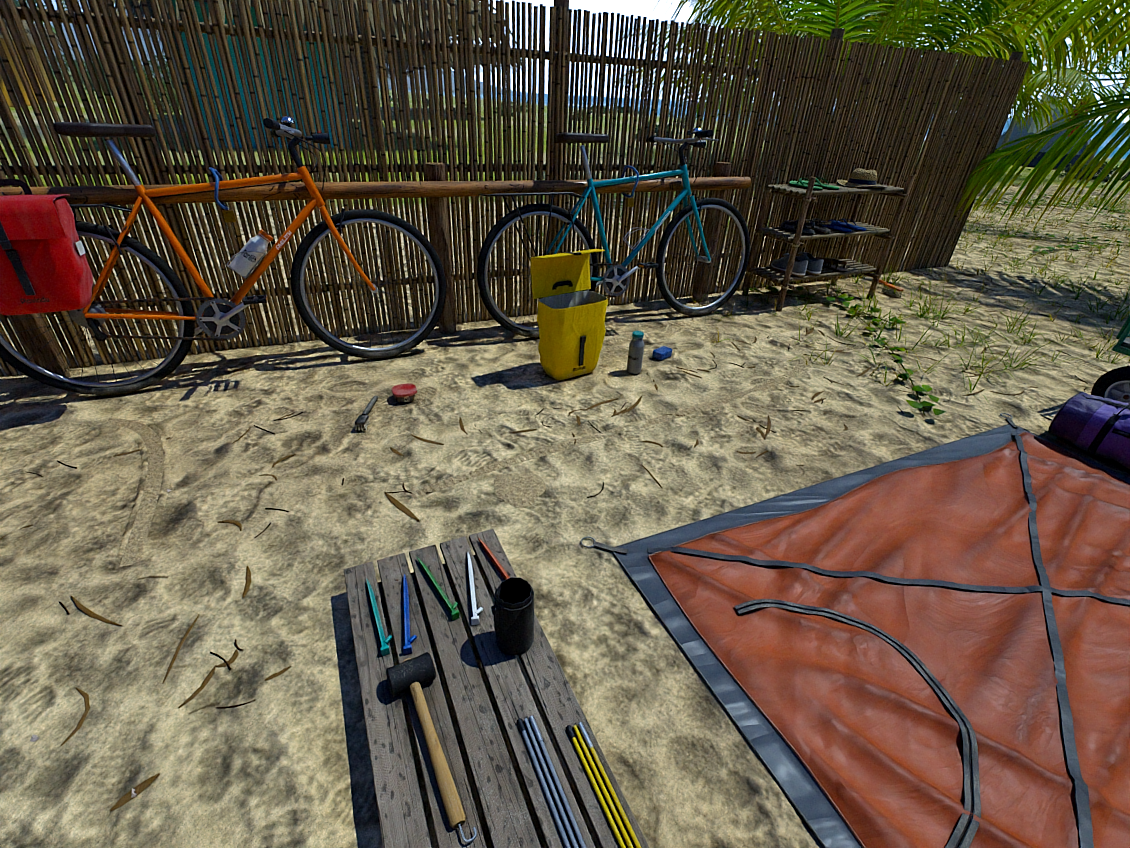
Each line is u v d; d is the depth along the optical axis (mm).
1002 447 2163
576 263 2467
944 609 1435
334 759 1069
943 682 1254
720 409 2362
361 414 2188
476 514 1704
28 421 2047
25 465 1818
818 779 1063
